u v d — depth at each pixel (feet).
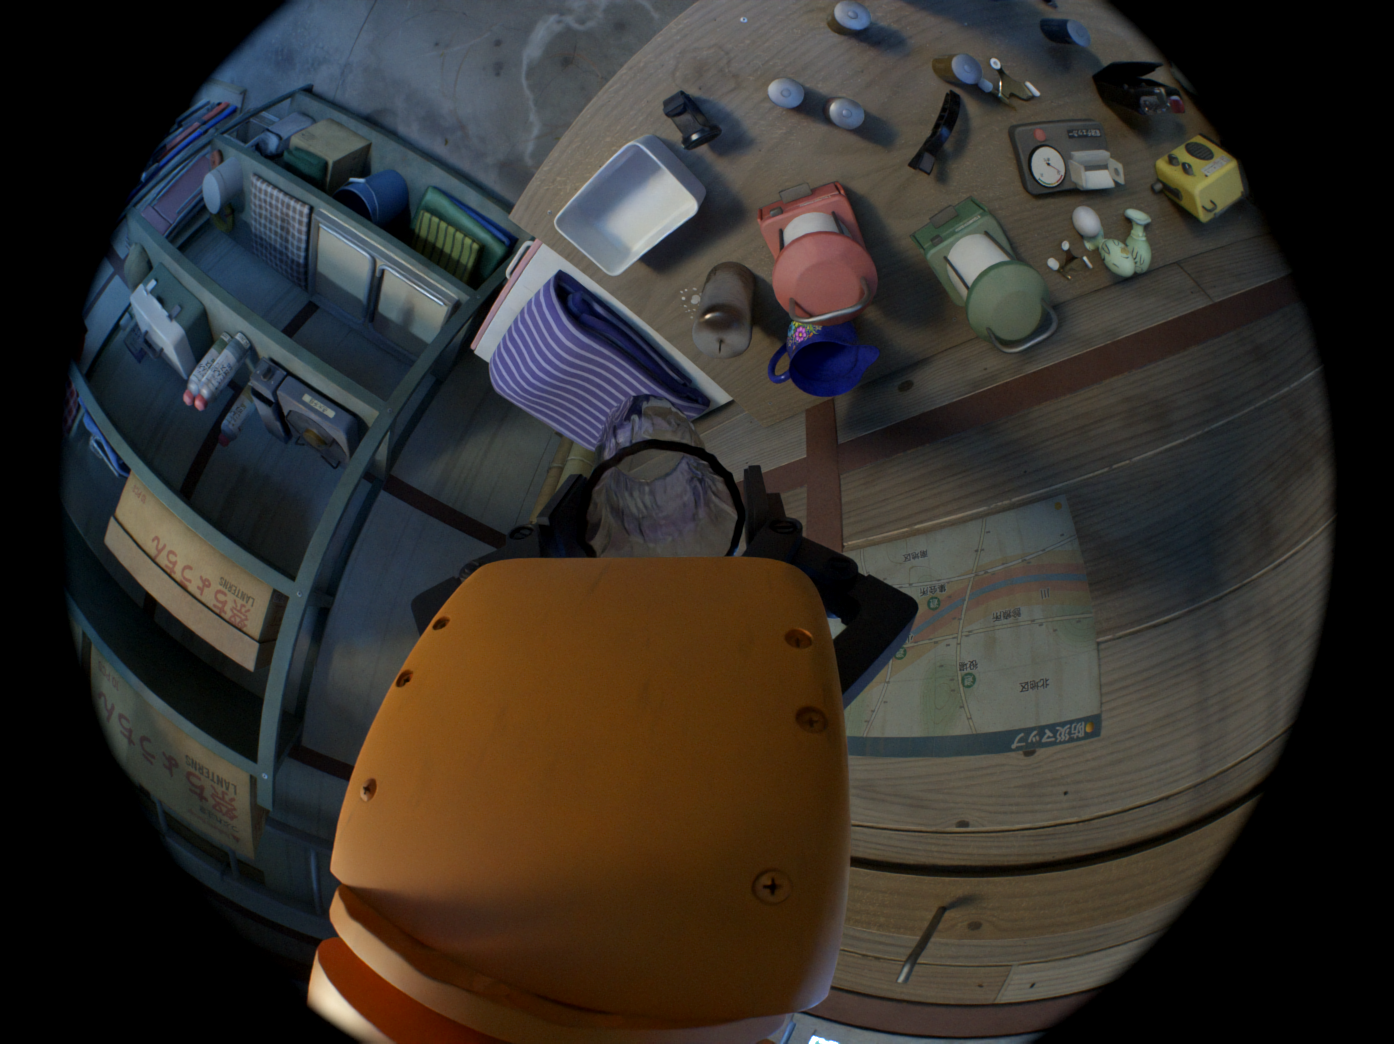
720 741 0.166
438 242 3.129
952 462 1.419
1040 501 1.060
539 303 1.954
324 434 1.999
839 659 0.266
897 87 0.693
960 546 1.235
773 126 0.951
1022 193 0.842
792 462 2.126
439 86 1.857
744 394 2.197
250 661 1.044
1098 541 0.829
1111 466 0.858
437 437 3.669
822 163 1.043
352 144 1.830
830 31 0.569
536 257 1.888
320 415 1.841
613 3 1.376
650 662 0.212
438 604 0.345
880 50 0.583
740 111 0.918
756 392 2.168
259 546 1.962
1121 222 0.657
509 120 2.434
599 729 0.170
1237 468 0.356
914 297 1.444
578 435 2.916
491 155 2.778
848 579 0.338
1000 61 0.413
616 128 1.008
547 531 0.441
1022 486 1.139
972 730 0.892
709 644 0.226
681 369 2.564
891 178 1.019
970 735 0.888
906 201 1.081
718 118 0.953
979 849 0.636
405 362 3.341
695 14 0.581
